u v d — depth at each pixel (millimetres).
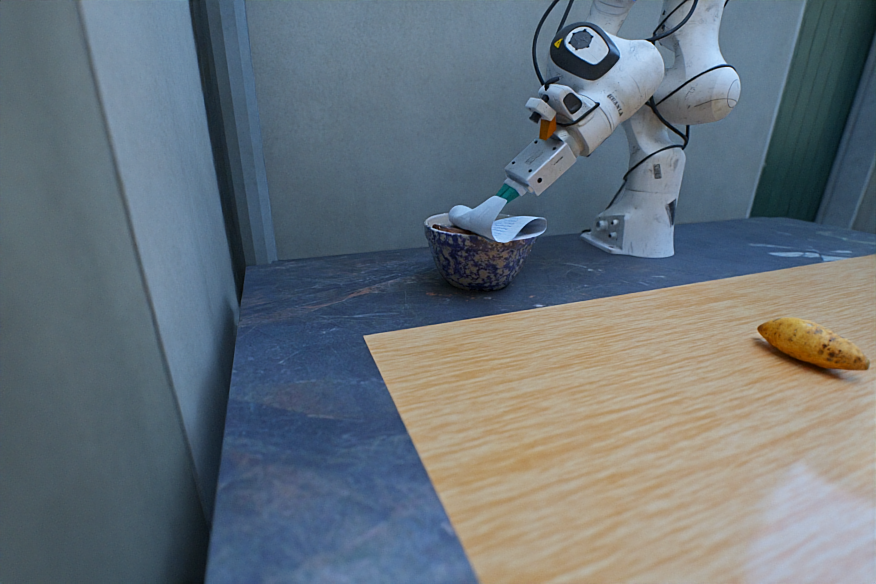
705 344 548
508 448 367
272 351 525
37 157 212
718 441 376
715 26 780
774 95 1601
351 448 367
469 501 314
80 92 275
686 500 315
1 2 194
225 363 722
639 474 340
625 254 940
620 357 516
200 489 440
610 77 636
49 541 180
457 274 701
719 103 763
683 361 507
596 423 399
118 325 291
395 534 289
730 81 750
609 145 1403
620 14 736
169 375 388
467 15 1098
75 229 245
